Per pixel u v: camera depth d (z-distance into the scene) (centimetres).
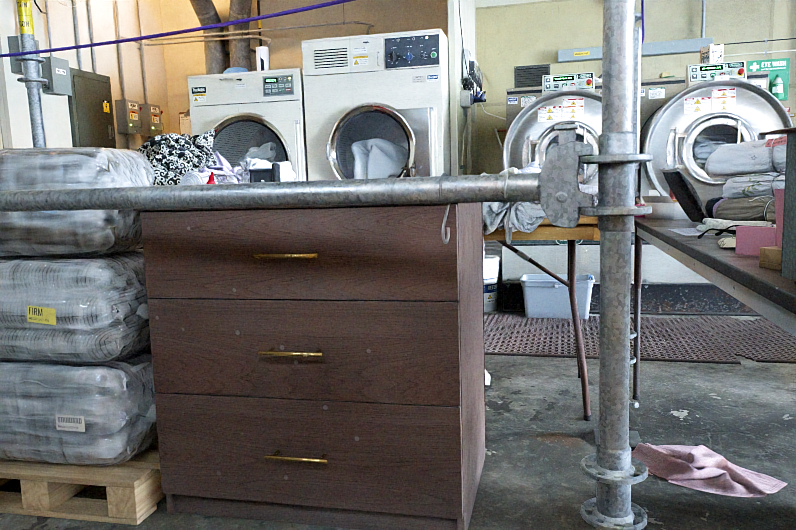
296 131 476.7
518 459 211.6
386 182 123.9
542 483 194.5
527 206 223.3
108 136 582.5
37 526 179.5
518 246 448.2
